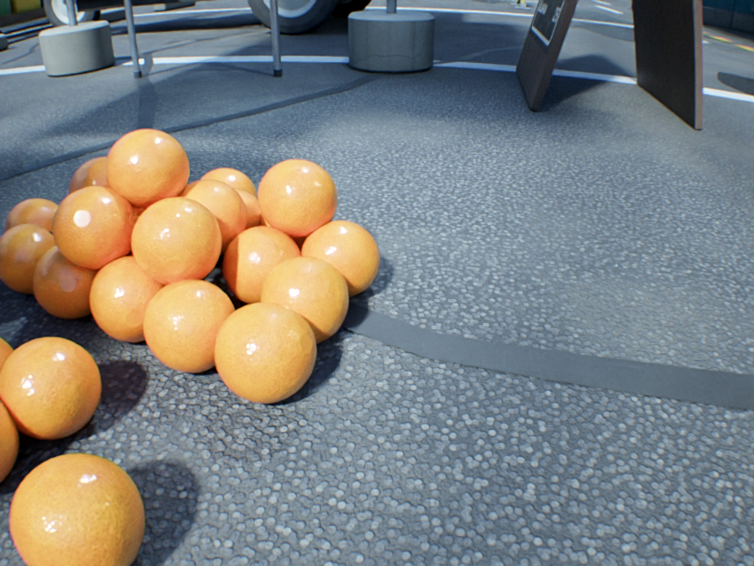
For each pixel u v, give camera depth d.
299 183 0.445
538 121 1.033
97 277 0.401
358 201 0.679
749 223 0.646
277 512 0.296
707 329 0.447
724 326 0.450
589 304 0.483
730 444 0.330
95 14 2.787
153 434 0.344
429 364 0.412
